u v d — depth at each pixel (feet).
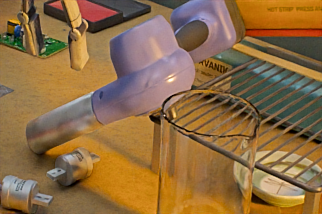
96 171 3.228
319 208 3.120
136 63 2.998
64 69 4.013
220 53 3.755
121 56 3.017
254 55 3.737
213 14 3.522
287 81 3.557
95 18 4.476
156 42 2.999
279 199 3.009
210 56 3.599
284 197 3.005
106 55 4.194
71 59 2.755
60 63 4.069
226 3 3.566
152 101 2.989
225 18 3.526
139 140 3.466
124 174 3.225
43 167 3.224
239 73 3.679
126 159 3.324
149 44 2.991
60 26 4.481
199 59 3.611
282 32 3.629
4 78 3.878
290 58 3.731
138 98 2.991
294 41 4.417
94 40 4.350
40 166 3.229
